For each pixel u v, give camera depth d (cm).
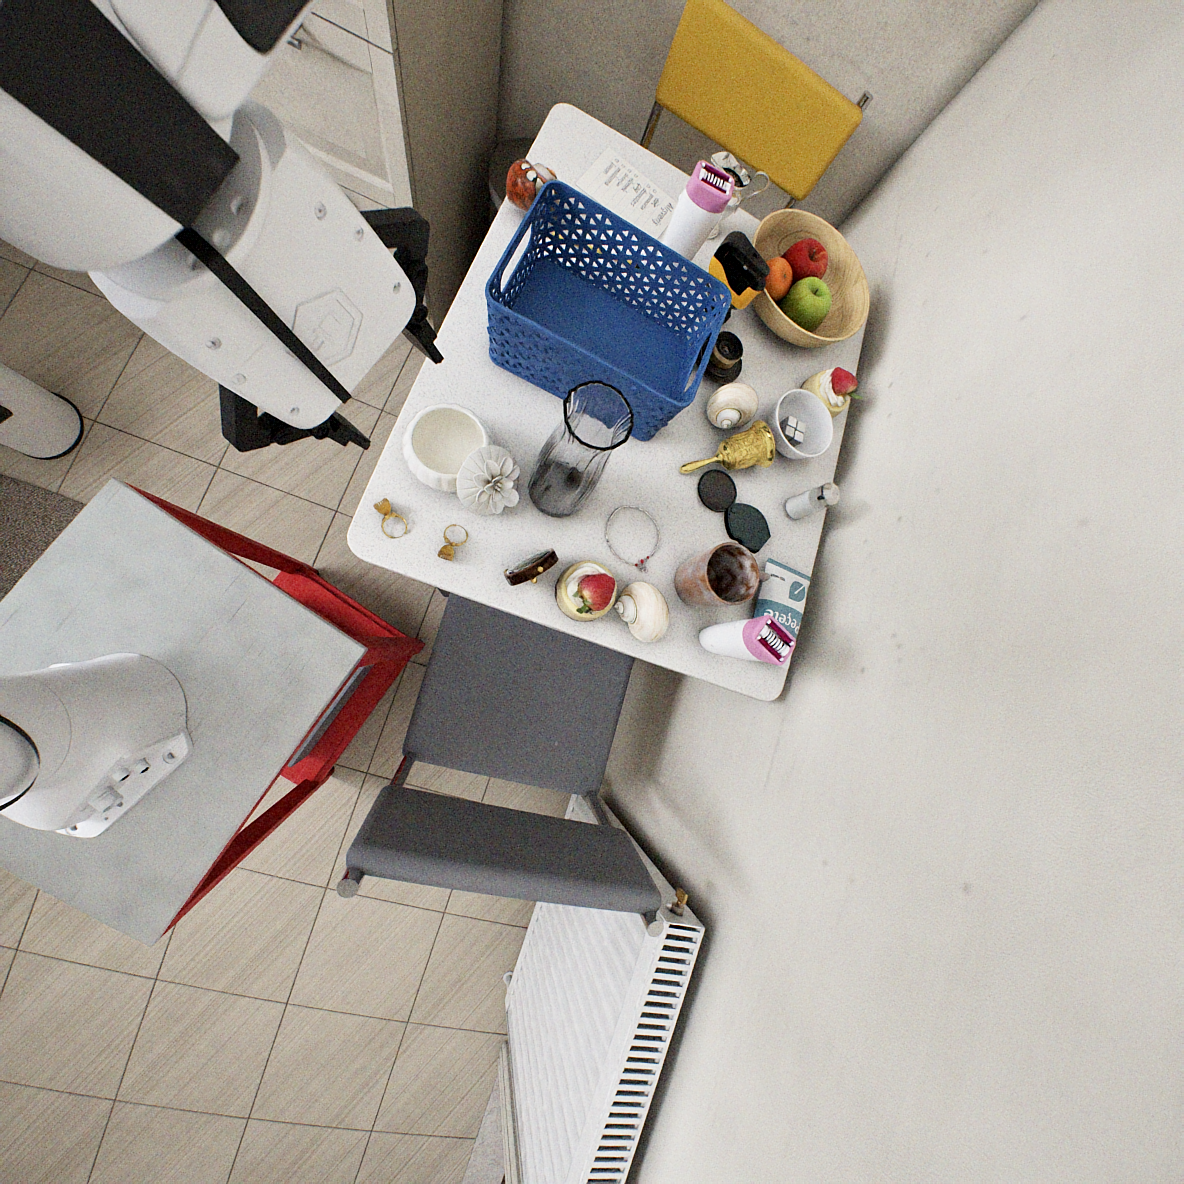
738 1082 48.7
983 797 37.1
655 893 51.6
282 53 61.0
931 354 60.8
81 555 47.3
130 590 48.6
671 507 61.9
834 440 71.1
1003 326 50.5
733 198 60.4
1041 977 29.0
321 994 108.2
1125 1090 23.2
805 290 62.3
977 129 65.1
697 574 53.5
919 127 79.6
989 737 38.4
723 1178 45.2
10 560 95.1
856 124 71.9
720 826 70.2
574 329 59.0
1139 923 25.5
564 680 82.9
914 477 57.0
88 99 8.1
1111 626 32.4
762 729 69.3
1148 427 33.8
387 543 51.4
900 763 45.7
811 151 77.4
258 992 104.2
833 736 55.6
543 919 103.6
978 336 53.7
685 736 91.0
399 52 58.8
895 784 45.4
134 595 48.7
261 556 83.9
